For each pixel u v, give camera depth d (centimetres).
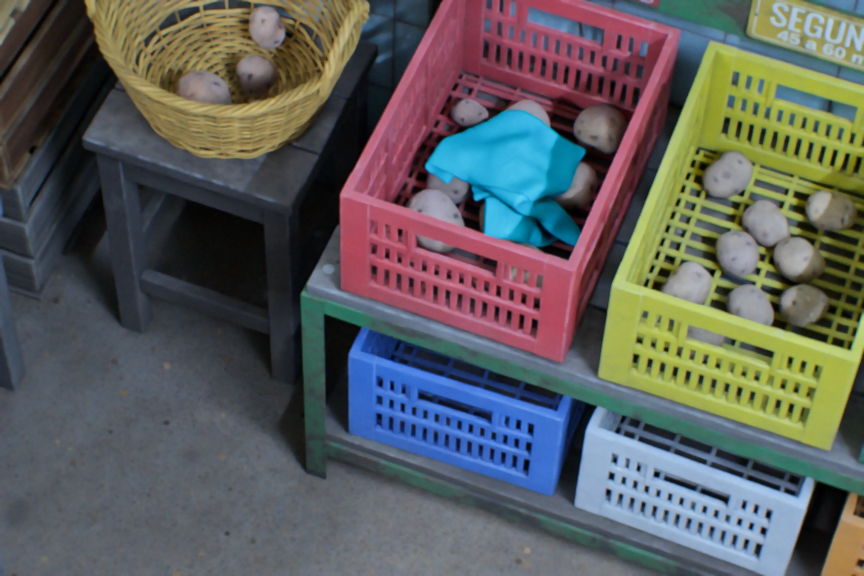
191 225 348.2
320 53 306.8
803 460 276.2
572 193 288.8
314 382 303.4
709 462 312.3
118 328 336.9
